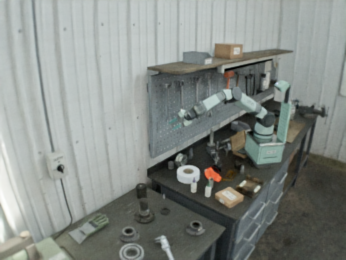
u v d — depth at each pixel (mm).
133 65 1539
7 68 992
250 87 2805
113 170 1643
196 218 1477
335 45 3089
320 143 3603
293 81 3634
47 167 1262
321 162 3644
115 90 1504
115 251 1228
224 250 1578
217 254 1710
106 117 1476
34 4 972
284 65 3663
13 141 1085
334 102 3310
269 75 3338
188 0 1804
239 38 2555
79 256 1178
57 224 1379
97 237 1314
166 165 1984
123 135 1641
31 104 1123
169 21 1709
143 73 1646
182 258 1195
